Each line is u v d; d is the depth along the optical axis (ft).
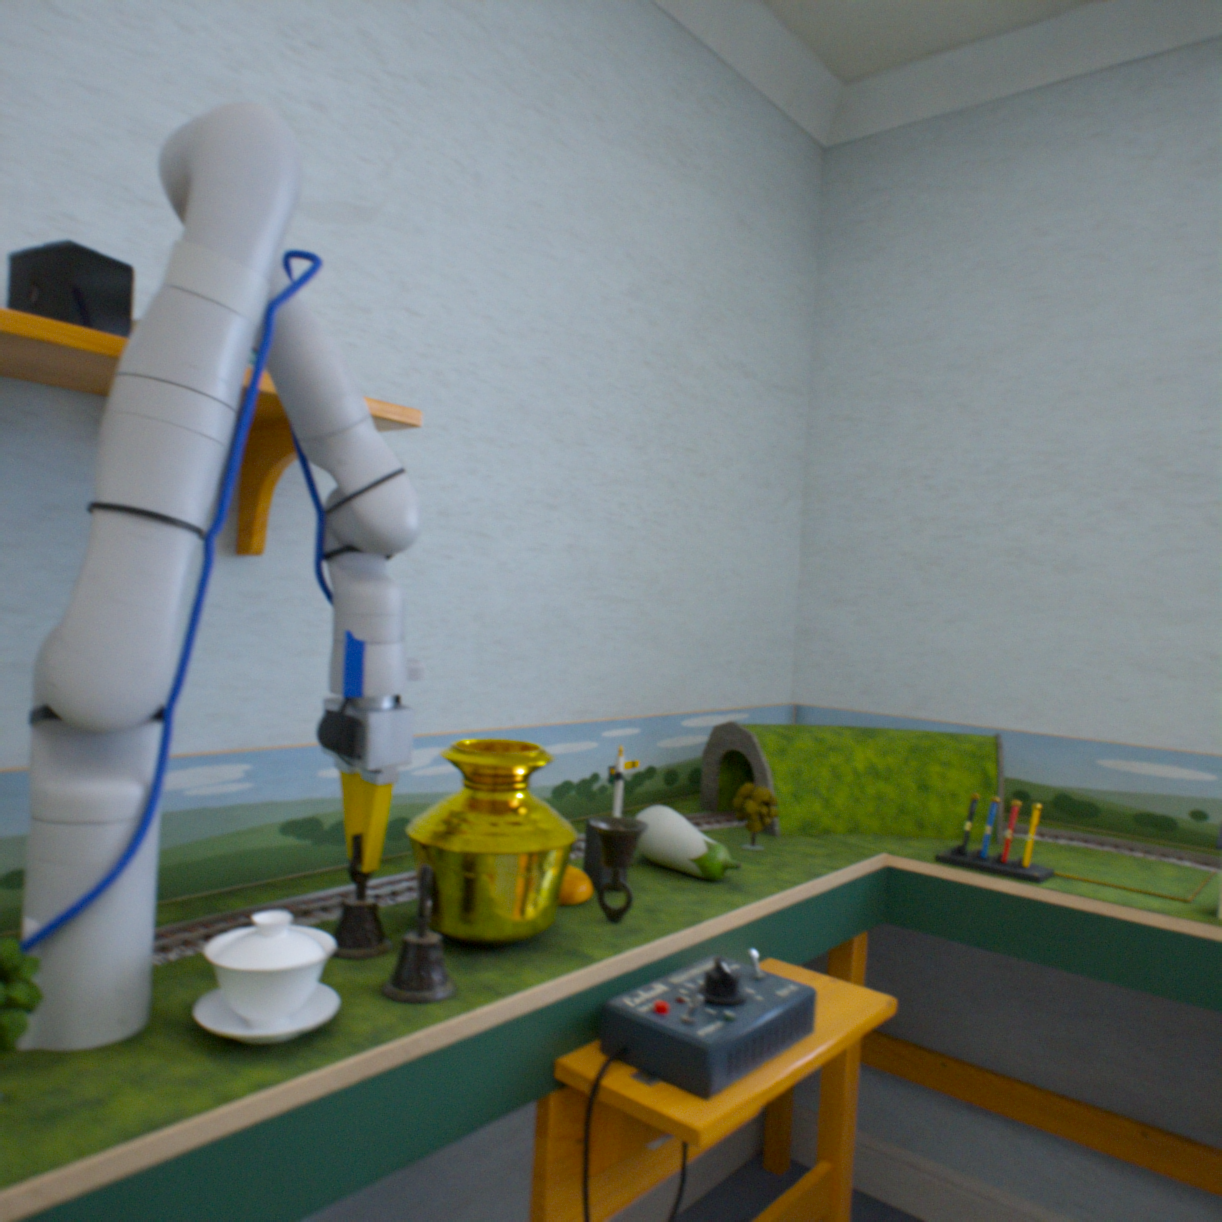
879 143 6.872
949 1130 6.338
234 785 3.698
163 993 2.738
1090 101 5.986
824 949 4.406
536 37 4.855
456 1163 4.821
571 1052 3.072
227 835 3.686
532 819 3.210
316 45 3.917
